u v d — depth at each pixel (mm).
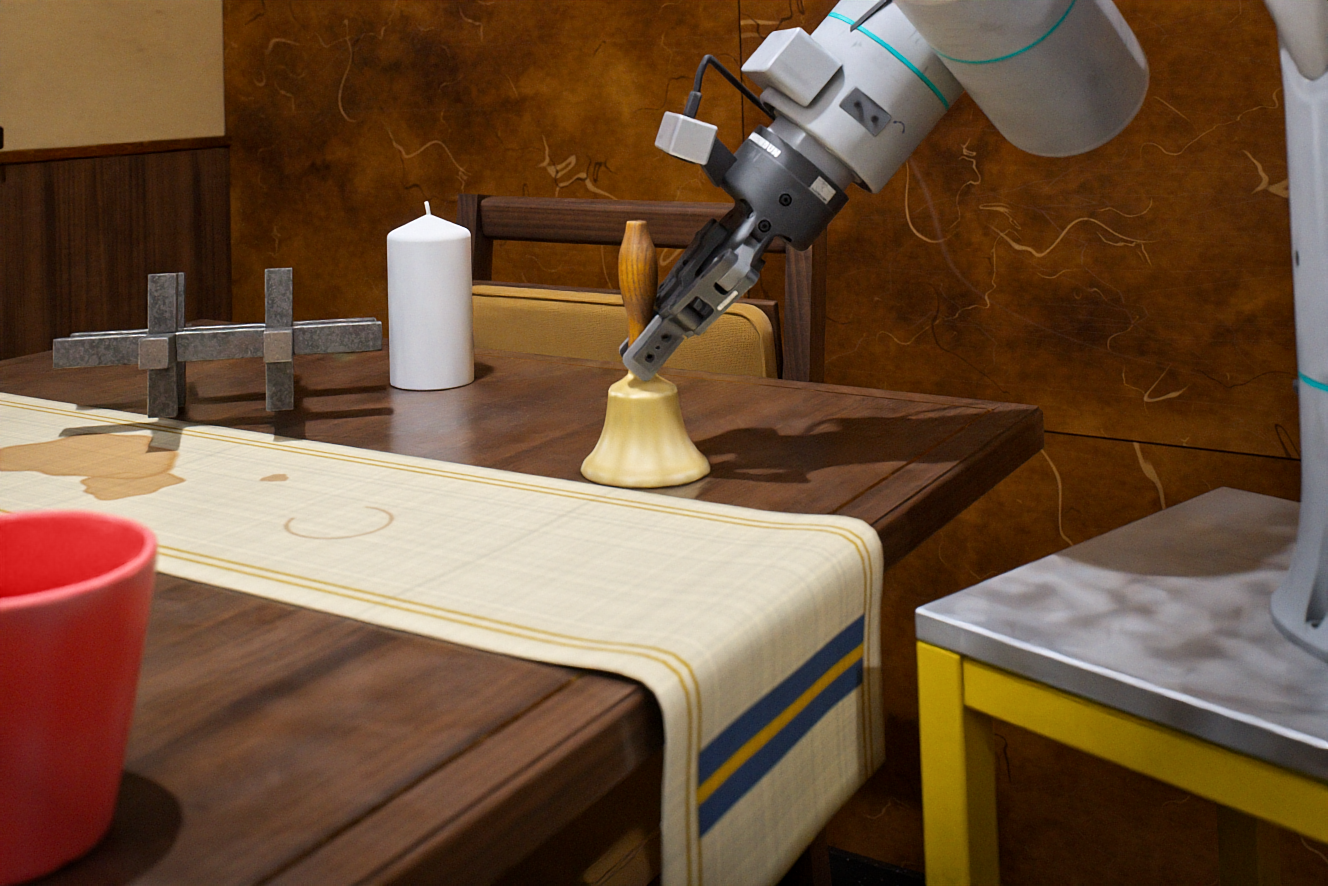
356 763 556
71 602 475
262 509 882
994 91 853
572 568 763
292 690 624
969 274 1636
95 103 2095
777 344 1353
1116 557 822
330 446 1025
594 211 1487
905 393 1145
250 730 587
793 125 942
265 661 655
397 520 853
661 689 615
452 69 2046
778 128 949
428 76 2070
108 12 2121
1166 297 1521
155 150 2158
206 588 751
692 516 843
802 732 724
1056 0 805
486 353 1353
